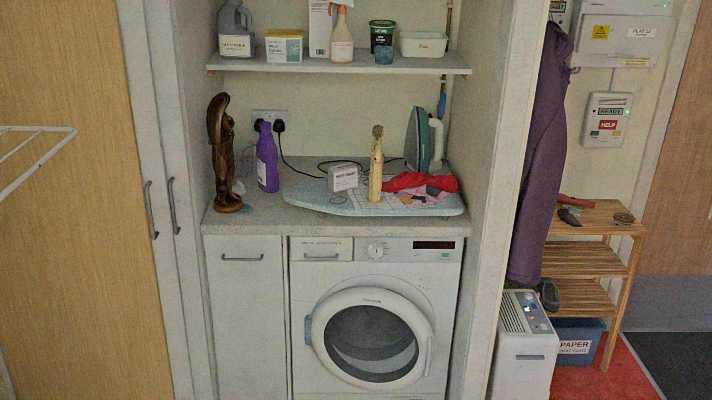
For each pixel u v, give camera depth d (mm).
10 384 1987
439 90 2307
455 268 2034
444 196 1958
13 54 1506
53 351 1937
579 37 2130
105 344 1929
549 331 2050
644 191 2508
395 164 2353
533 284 1999
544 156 1778
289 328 2123
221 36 1994
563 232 2259
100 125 1596
